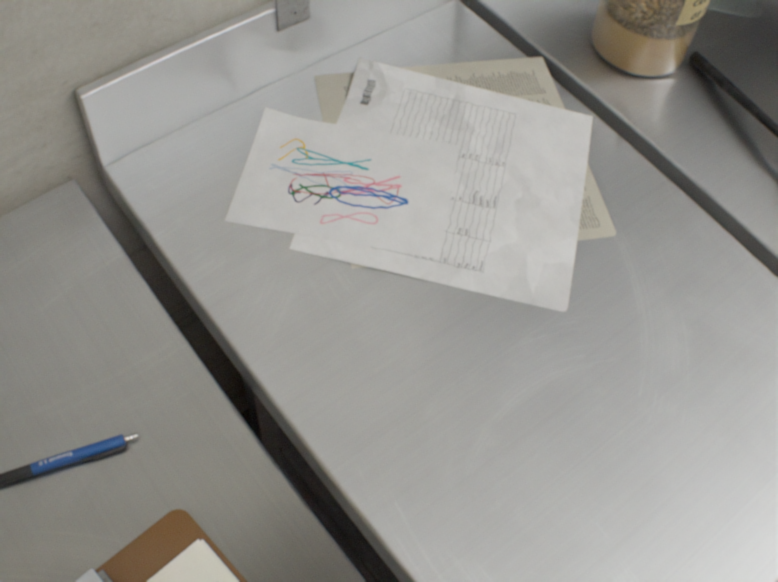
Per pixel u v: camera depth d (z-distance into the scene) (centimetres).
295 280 79.6
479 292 80.1
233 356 76.5
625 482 70.5
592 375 76.0
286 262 80.7
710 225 86.6
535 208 86.1
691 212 87.4
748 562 66.9
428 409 73.2
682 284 82.2
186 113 88.4
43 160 81.9
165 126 87.8
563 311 79.6
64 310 76.2
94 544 64.6
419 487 69.3
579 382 75.5
